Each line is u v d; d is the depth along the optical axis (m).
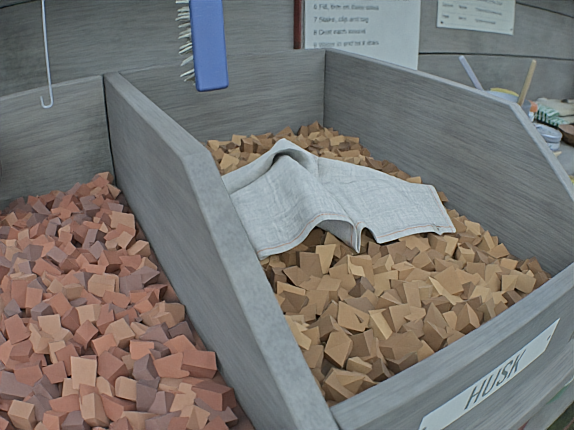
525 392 0.319
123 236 0.389
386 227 0.384
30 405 0.239
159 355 0.282
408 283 0.334
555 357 0.350
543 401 0.319
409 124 0.503
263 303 0.218
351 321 0.303
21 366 0.258
